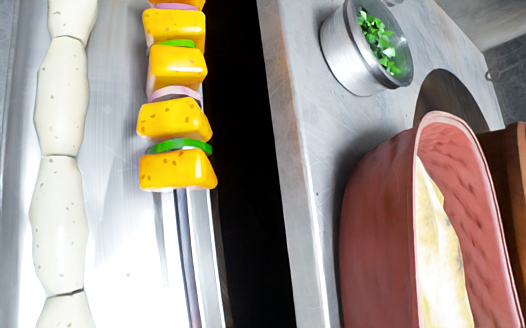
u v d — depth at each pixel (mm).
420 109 314
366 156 195
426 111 325
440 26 491
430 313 186
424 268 192
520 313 231
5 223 135
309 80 198
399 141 169
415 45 360
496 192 284
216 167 337
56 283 112
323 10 232
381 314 139
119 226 190
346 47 195
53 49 132
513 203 260
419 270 189
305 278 176
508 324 234
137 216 200
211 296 205
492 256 247
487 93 657
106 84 204
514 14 615
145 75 225
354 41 188
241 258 331
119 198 194
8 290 139
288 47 194
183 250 159
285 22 198
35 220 114
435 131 210
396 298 131
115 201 192
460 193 266
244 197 351
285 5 202
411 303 123
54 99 125
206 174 157
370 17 219
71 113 130
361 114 229
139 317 183
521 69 713
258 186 367
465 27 659
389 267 138
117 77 210
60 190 120
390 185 152
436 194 250
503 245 243
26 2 169
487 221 251
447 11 590
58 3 136
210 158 335
